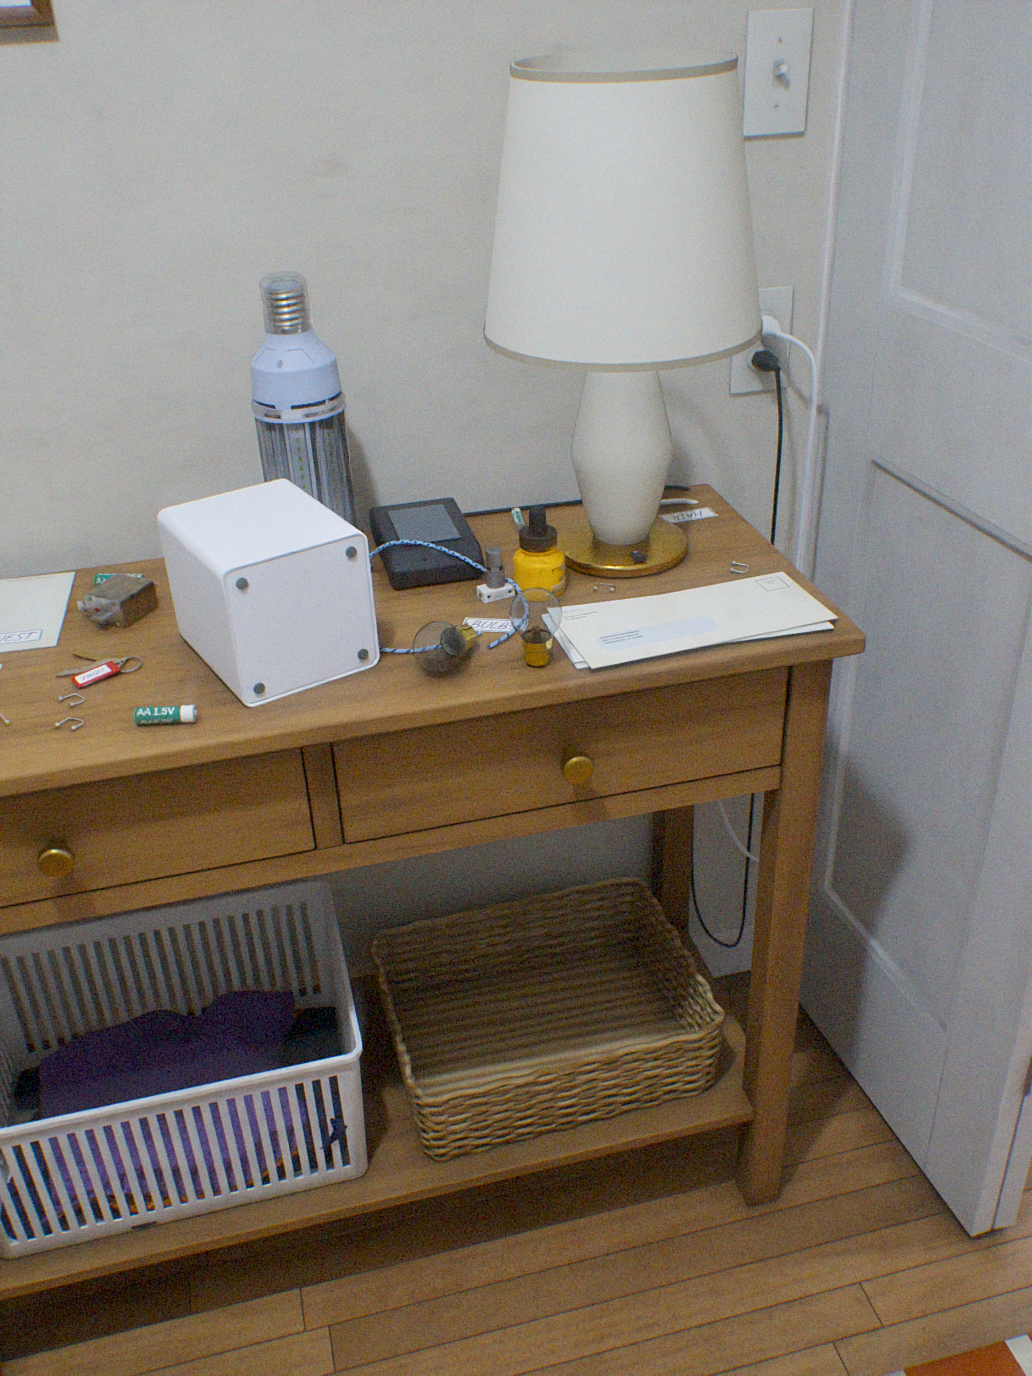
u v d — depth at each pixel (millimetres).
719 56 1121
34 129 1159
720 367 1440
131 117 1173
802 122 1322
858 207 1319
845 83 1302
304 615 1078
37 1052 1575
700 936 1876
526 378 1390
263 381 1204
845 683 1542
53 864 1055
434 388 1370
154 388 1297
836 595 1516
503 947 1677
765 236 1378
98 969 1542
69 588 1295
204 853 1123
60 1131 1274
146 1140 1444
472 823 1182
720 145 1059
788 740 1221
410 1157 1450
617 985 1663
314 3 1164
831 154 1340
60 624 1228
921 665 1392
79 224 1206
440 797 1156
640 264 1064
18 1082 1554
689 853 1695
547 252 1083
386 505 1422
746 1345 1422
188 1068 1469
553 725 1148
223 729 1058
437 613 1222
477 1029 1607
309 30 1174
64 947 1607
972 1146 1465
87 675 1134
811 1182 1601
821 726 1221
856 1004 1673
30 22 1106
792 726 1212
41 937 1502
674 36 1255
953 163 1180
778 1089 1474
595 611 1198
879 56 1237
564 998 1647
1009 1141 1433
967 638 1302
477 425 1402
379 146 1238
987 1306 1451
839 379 1418
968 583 1283
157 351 1280
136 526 1363
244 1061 1466
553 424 1424
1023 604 1207
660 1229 1552
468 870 1707
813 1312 1452
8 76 1133
